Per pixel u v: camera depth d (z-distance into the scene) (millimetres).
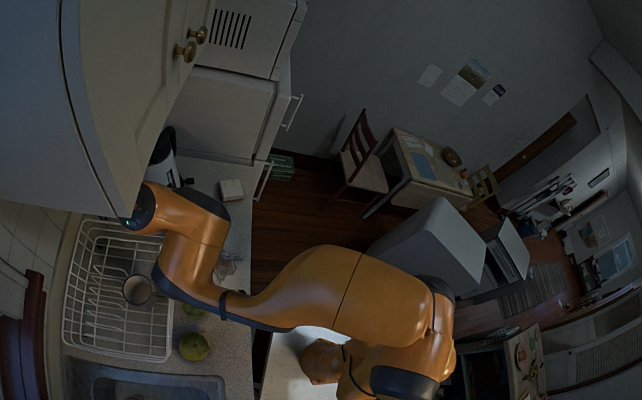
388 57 1392
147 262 632
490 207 3695
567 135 2411
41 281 322
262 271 1693
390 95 1669
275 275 1718
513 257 1587
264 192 2018
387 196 2002
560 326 2575
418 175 1735
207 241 352
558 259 4553
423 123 1927
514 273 1590
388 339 258
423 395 253
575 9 677
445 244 1271
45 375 272
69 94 107
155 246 664
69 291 477
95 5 72
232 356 612
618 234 3699
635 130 1210
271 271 1721
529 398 913
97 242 582
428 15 1114
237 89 688
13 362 169
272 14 531
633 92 624
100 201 214
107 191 204
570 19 792
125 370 462
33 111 97
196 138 838
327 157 2241
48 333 347
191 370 546
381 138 2069
